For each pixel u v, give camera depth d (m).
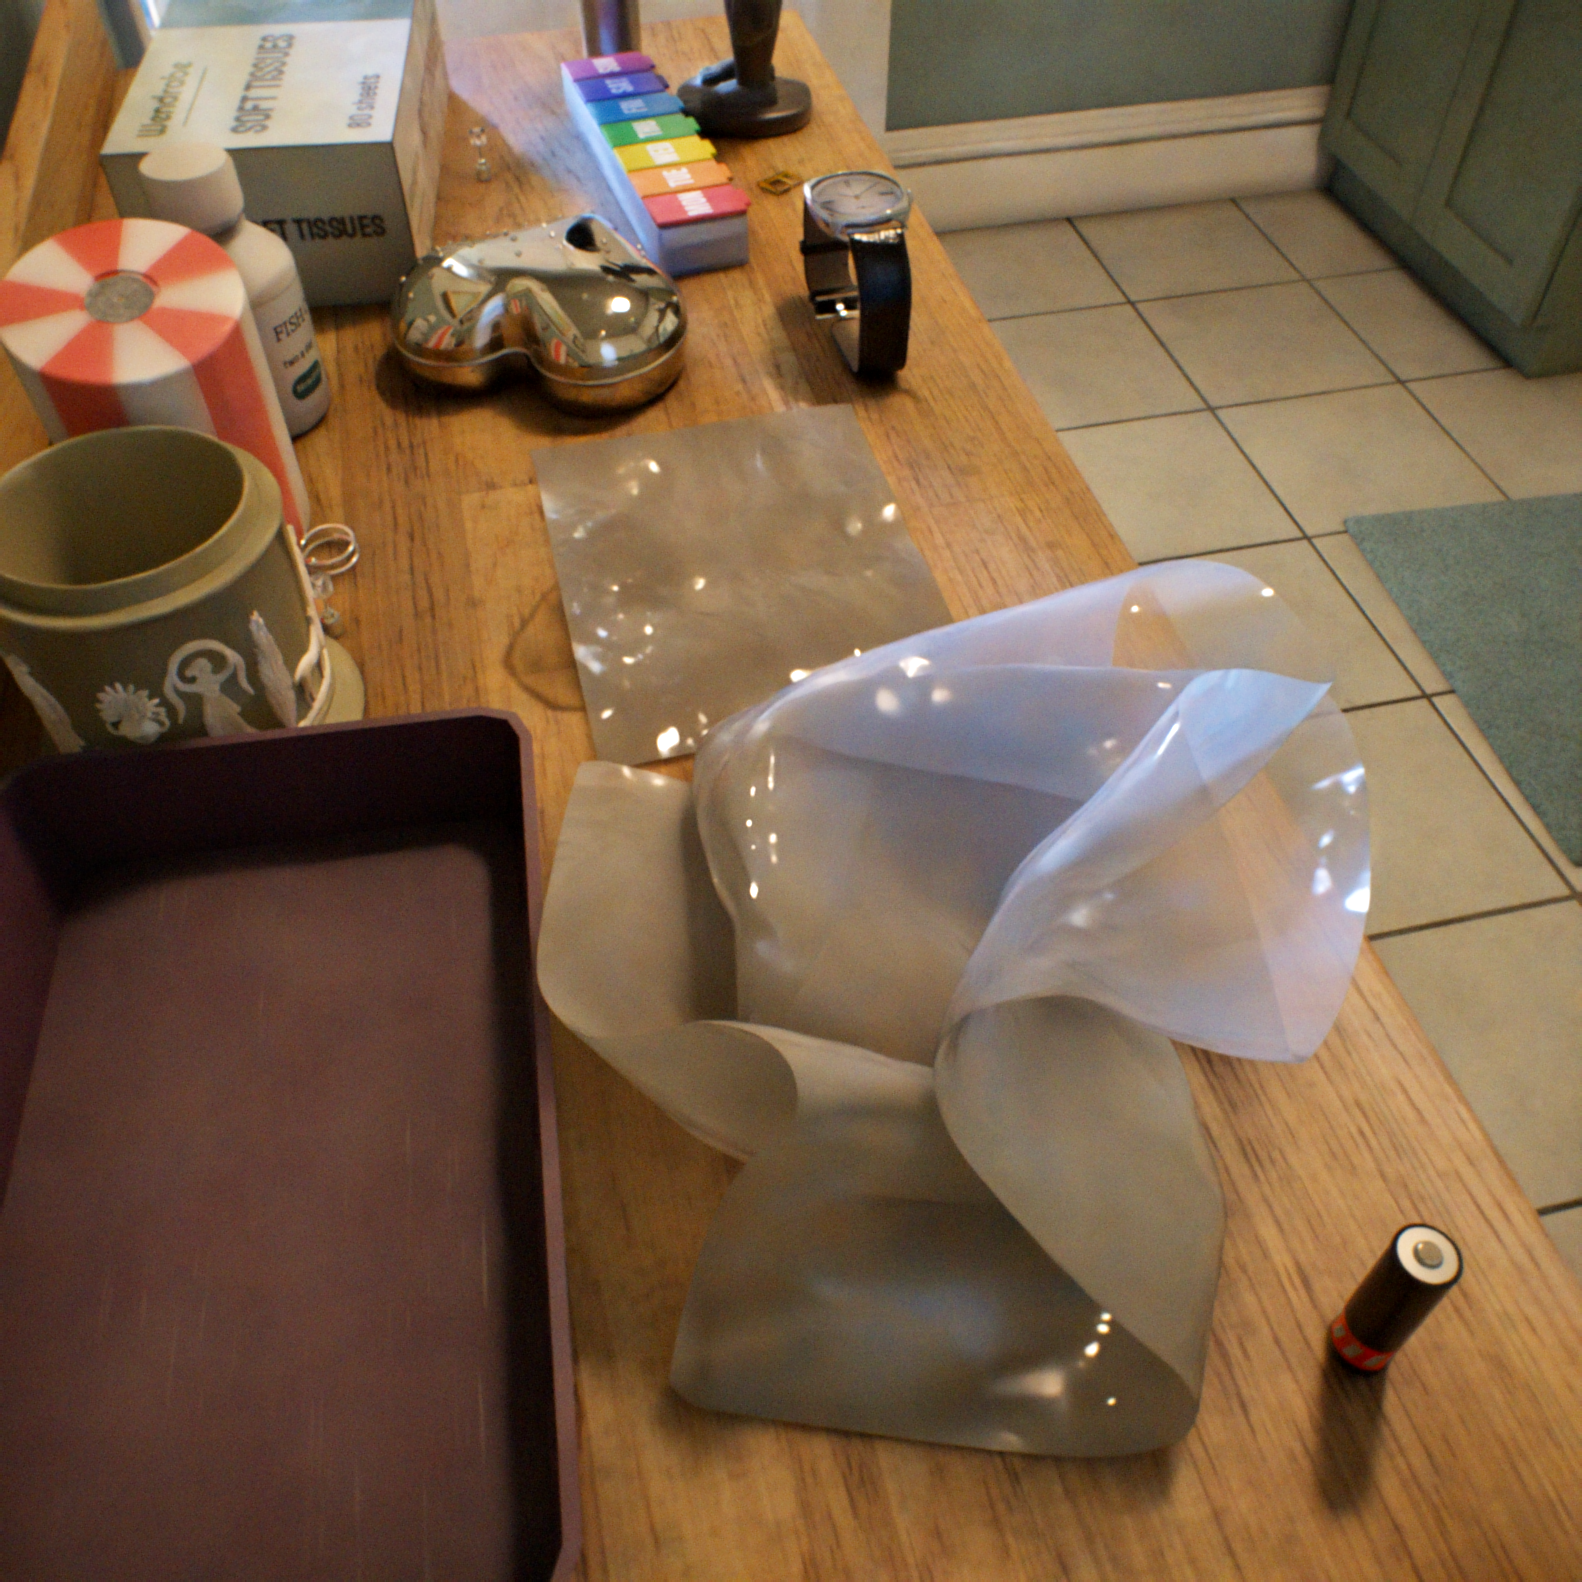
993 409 0.575
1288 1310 0.333
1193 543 1.877
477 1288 0.332
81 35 0.722
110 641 0.374
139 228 0.438
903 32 2.187
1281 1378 0.323
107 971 0.391
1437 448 2.018
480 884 0.411
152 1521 0.299
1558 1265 0.340
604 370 0.551
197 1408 0.315
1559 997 1.411
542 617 0.492
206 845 0.417
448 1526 0.299
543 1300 0.317
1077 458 2.001
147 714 0.393
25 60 0.749
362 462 0.551
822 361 0.598
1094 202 2.451
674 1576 0.296
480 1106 0.364
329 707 0.447
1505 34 1.988
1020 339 2.205
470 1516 0.300
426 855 0.418
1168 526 1.901
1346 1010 0.387
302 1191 0.348
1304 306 2.270
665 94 0.710
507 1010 0.383
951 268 0.649
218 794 0.407
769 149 0.727
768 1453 0.312
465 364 0.562
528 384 0.586
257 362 0.445
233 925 0.401
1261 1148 0.360
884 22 2.026
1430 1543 0.300
